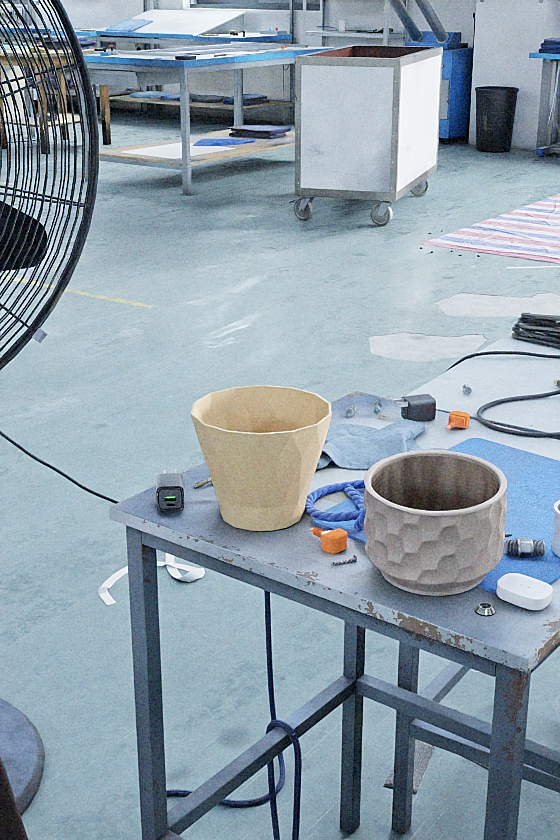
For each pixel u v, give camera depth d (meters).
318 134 6.432
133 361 4.260
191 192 7.556
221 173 8.277
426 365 4.218
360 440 1.499
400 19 9.452
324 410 1.289
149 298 5.087
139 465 3.358
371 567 1.194
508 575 1.141
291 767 2.080
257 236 6.290
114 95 11.560
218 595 2.656
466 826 1.937
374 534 1.138
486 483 1.178
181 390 3.963
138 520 1.305
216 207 7.071
